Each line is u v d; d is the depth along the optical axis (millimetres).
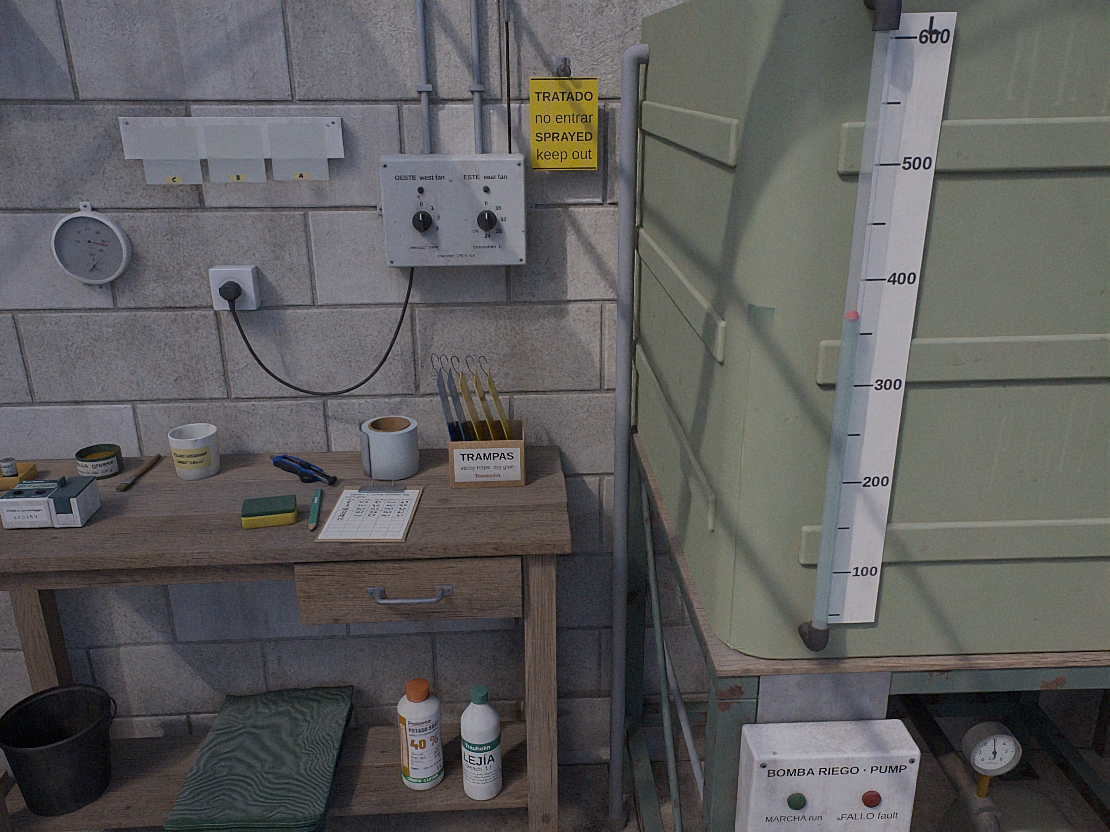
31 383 1945
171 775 2026
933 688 1141
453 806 1941
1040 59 894
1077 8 880
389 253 1796
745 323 1008
